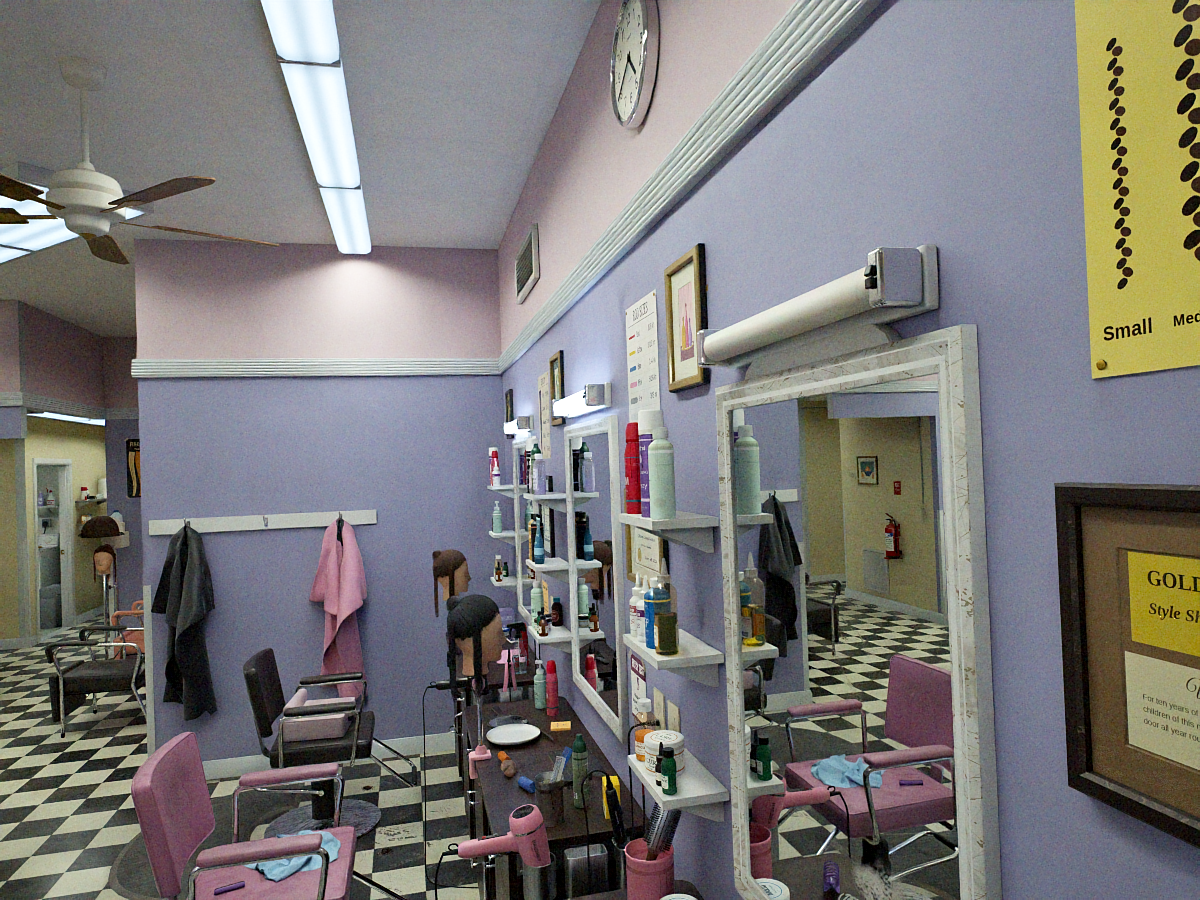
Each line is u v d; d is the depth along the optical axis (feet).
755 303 4.848
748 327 4.336
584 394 8.247
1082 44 2.481
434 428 17.029
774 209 4.564
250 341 16.171
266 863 8.391
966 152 3.012
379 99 10.172
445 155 12.081
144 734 18.659
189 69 9.248
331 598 15.842
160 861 7.476
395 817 13.728
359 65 9.299
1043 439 2.692
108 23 8.255
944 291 3.158
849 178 3.796
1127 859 2.424
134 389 26.530
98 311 22.384
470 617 8.905
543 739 9.644
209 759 15.793
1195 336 2.156
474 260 17.329
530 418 13.344
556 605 11.204
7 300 20.551
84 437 34.572
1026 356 2.754
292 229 15.482
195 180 8.053
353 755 12.728
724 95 4.987
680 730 6.466
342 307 16.627
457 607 9.006
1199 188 2.132
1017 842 2.868
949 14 3.079
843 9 3.639
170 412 15.775
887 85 3.481
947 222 3.128
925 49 3.225
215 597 15.892
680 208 6.084
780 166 4.476
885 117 3.502
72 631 31.711
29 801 14.991
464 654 9.057
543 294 12.058
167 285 15.819
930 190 3.222
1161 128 2.233
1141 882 2.380
